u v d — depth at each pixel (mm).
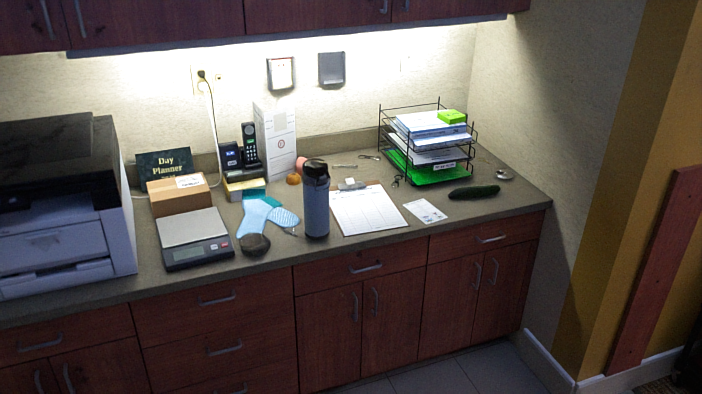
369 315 1951
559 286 2029
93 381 1657
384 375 2241
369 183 2047
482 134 2330
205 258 1620
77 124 1579
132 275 1583
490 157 2246
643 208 1667
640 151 1580
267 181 2056
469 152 2094
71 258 1506
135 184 2011
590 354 1975
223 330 1743
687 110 1521
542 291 2131
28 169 1410
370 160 2211
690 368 2137
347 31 1727
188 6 1492
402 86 2238
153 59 1842
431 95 2309
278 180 2064
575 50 1747
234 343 1786
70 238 1460
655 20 1460
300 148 2184
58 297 1500
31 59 1712
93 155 1481
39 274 1495
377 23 1713
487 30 2167
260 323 1785
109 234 1499
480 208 1913
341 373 2049
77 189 1407
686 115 1530
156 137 1974
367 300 1911
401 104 2278
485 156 2253
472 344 2377
